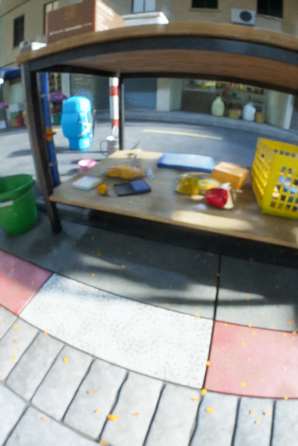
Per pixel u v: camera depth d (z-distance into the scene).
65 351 0.480
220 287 0.692
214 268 0.772
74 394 0.387
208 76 1.029
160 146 2.421
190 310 0.615
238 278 0.726
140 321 0.579
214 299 0.650
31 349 0.467
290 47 0.317
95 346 0.501
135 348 0.505
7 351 0.443
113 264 0.779
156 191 0.870
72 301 0.623
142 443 0.299
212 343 0.517
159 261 0.801
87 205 0.775
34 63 0.519
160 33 0.388
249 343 0.507
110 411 0.362
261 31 0.315
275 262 0.794
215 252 0.851
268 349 0.483
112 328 0.554
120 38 0.426
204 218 0.702
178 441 0.300
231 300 0.643
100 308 0.610
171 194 0.850
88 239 0.900
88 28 0.460
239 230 0.646
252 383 0.405
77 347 0.493
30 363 0.431
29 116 0.635
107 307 0.615
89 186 0.865
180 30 0.370
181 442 0.298
